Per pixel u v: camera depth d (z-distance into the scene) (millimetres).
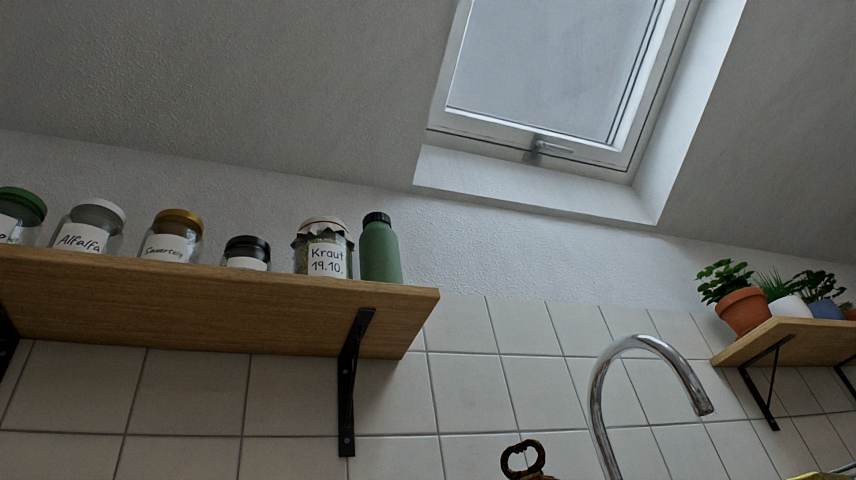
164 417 631
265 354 745
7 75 840
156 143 958
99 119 913
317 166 1067
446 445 742
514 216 1231
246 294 618
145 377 658
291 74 979
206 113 963
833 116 1443
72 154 888
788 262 1596
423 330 881
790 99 1365
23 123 877
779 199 1513
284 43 953
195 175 960
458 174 1238
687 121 1342
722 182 1413
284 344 726
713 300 1129
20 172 820
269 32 938
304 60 975
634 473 816
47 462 547
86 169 876
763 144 1402
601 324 1053
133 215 843
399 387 785
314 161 1061
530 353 928
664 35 1352
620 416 893
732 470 889
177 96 936
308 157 1054
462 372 846
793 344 1053
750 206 1487
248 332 687
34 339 633
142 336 660
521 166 1373
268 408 689
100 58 874
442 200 1176
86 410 602
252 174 1017
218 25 908
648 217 1423
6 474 523
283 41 951
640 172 1494
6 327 598
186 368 687
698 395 563
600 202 1386
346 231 815
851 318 1221
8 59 831
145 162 938
